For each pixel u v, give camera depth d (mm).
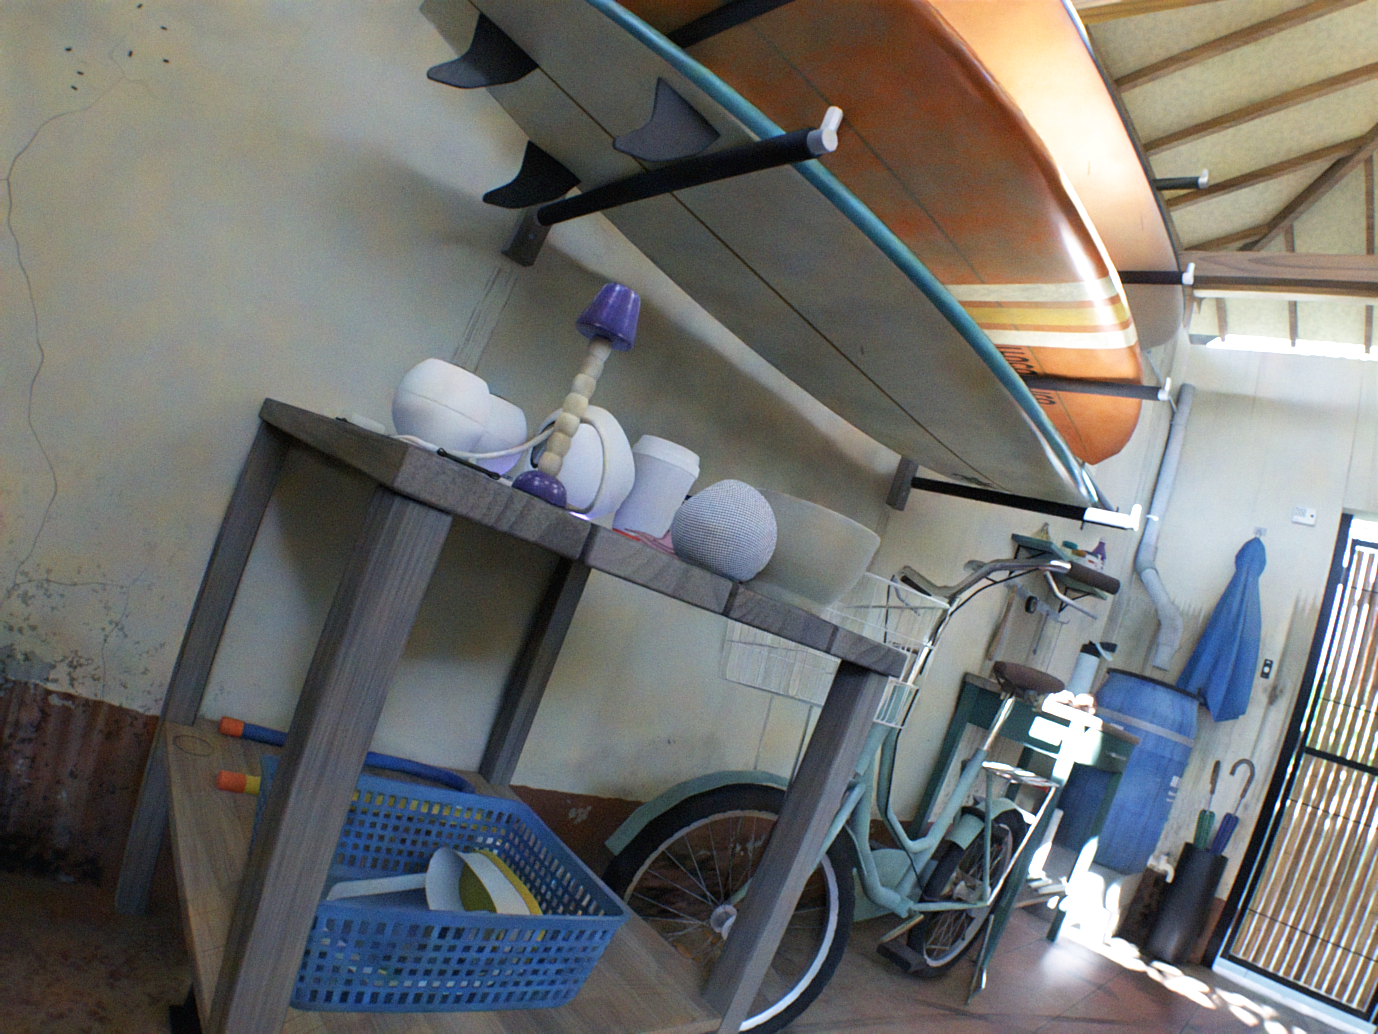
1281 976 2291
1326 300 3043
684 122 736
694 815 1151
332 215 950
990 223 1219
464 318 1108
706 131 757
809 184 801
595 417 809
